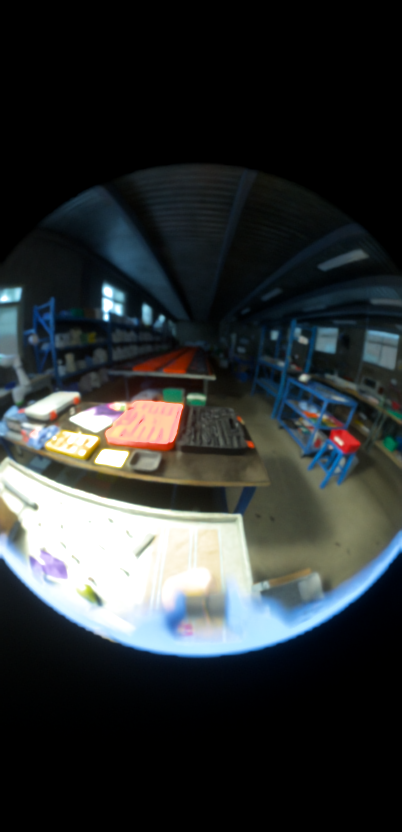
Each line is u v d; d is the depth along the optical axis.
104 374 3.594
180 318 16.166
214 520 0.497
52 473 0.898
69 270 2.021
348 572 0.407
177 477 0.537
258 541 0.873
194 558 0.371
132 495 0.944
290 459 1.734
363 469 1.443
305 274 3.030
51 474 0.885
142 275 4.561
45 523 0.335
